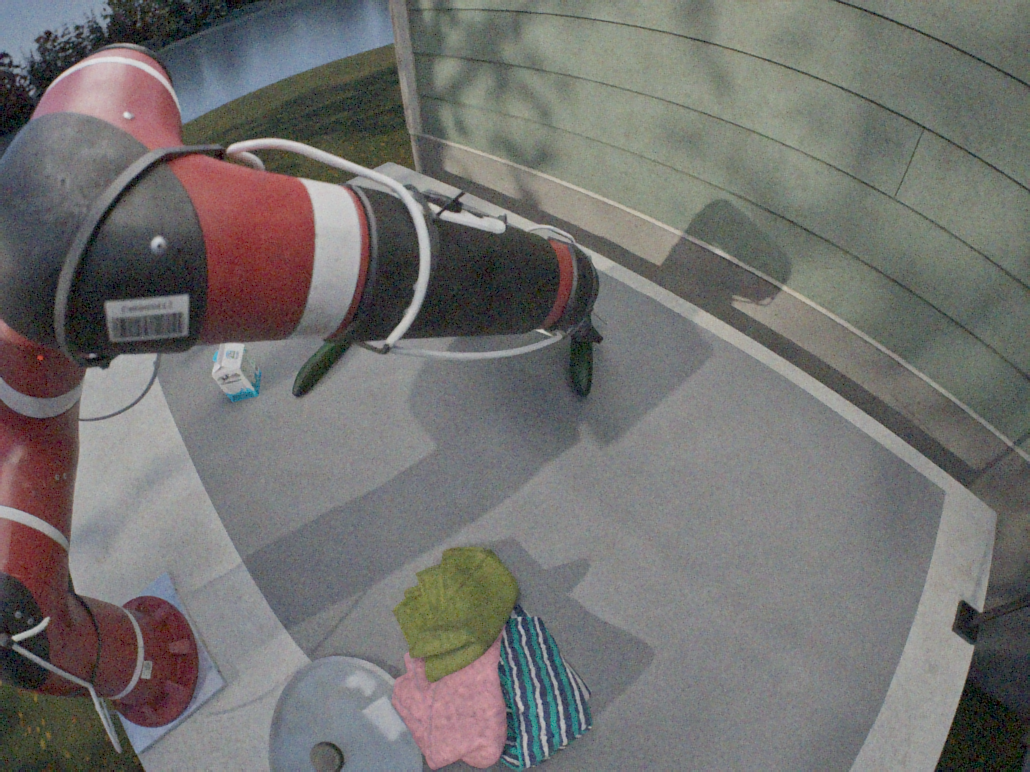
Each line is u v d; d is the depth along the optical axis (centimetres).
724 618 50.7
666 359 79.6
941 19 34.8
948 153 47.2
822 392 73.8
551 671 44.5
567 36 86.7
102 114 12.2
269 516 61.9
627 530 59.8
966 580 46.7
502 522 61.7
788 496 61.3
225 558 57.2
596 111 96.1
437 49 114.3
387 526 61.2
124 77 14.6
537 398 74.9
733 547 57.1
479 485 65.3
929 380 70.8
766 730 40.0
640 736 42.1
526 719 39.9
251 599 53.5
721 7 60.4
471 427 71.7
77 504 60.5
